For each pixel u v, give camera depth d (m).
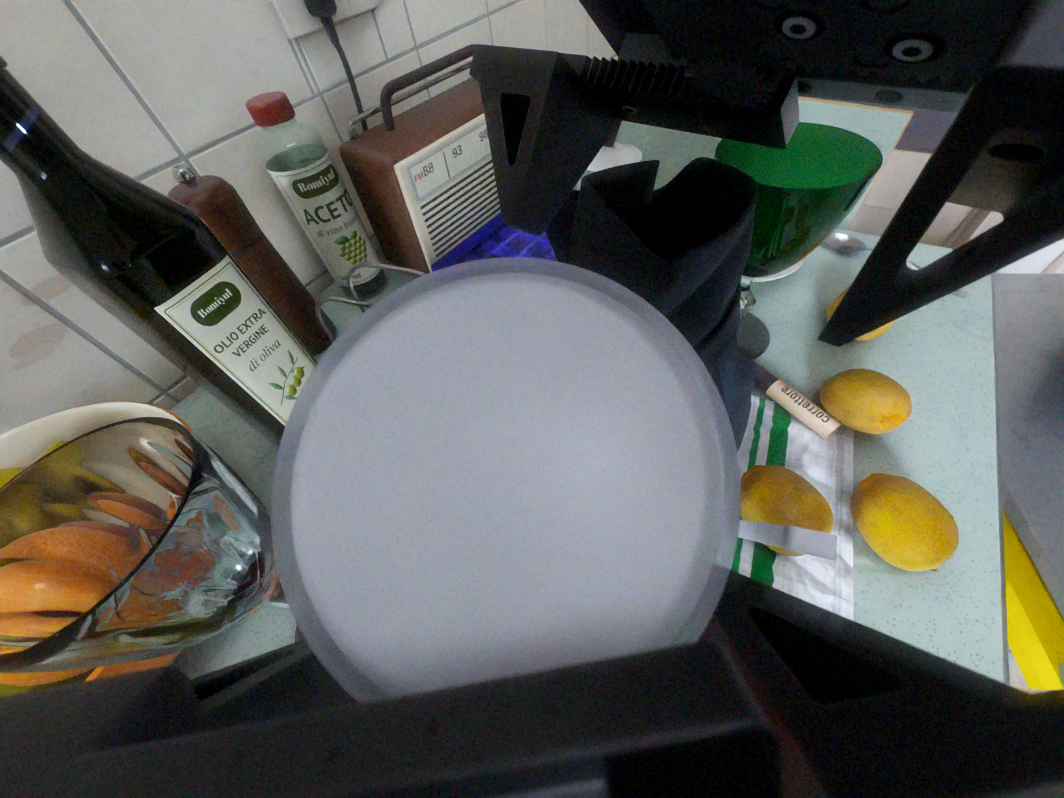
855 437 0.305
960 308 0.370
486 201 0.478
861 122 0.500
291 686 0.059
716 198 0.198
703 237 0.221
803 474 0.291
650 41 0.115
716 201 0.199
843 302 0.078
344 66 0.405
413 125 0.402
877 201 1.118
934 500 0.232
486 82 0.122
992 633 0.226
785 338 0.370
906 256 0.069
